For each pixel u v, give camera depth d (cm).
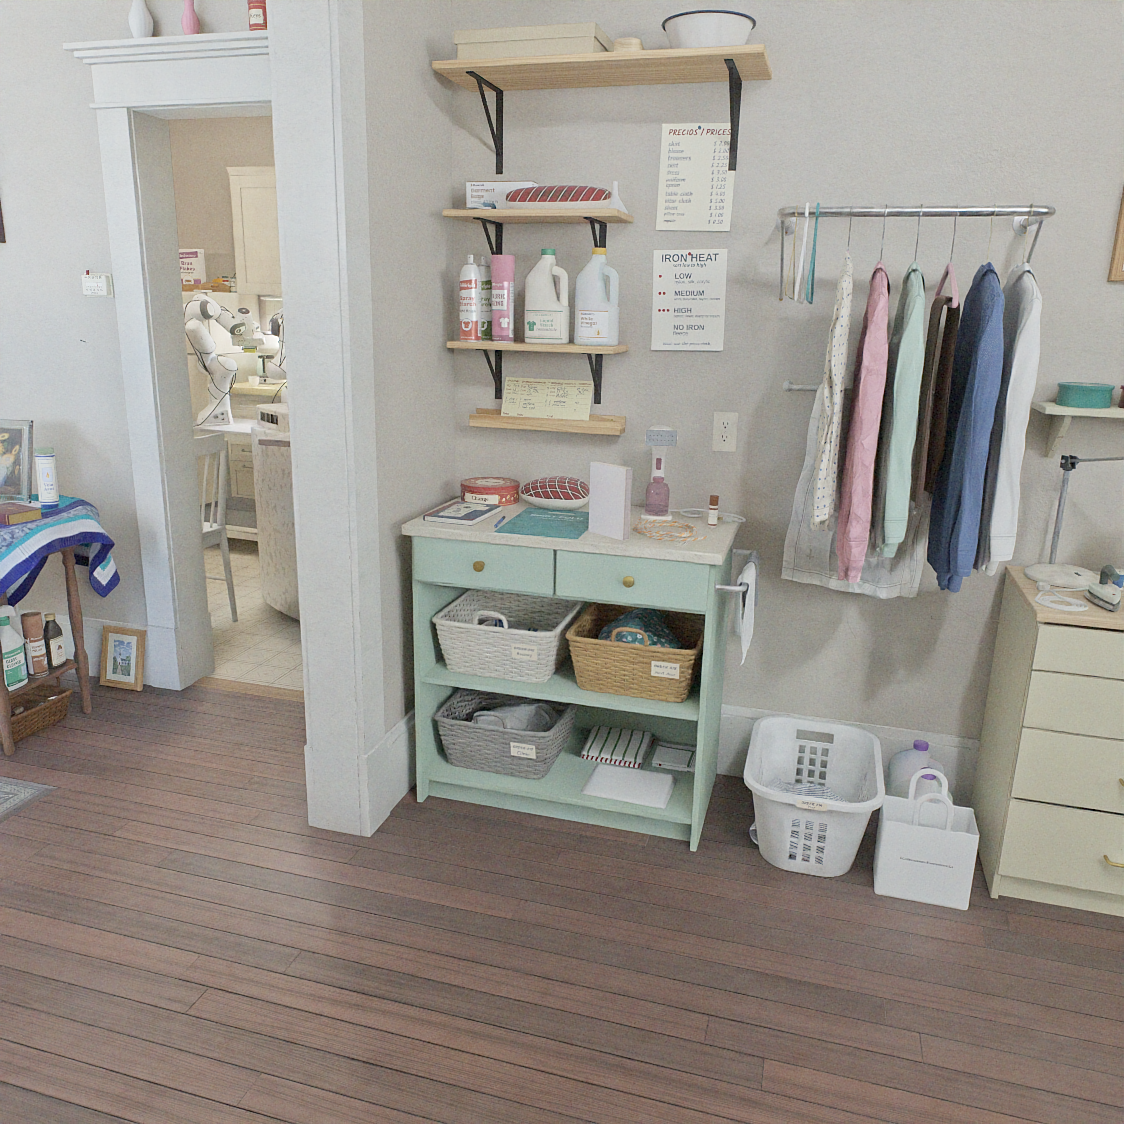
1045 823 226.7
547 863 246.6
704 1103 173.3
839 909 230.5
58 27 298.6
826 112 242.8
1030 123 230.7
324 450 230.3
